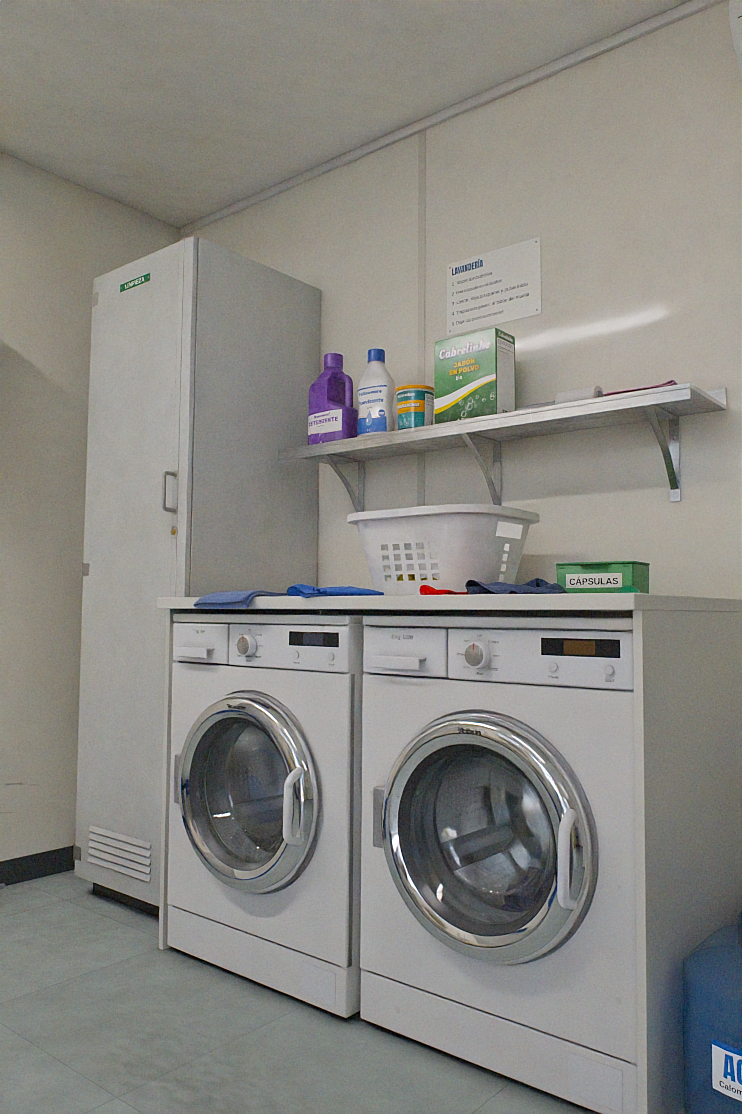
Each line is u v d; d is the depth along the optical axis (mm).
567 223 2207
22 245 2755
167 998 1870
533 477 2227
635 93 2107
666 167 2045
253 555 2485
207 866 1984
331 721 1826
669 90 2051
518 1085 1532
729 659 1752
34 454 2761
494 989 1559
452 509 1835
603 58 2169
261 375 2538
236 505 2442
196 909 2069
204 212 3124
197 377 2350
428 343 2473
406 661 1696
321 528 2700
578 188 2193
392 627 1764
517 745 1509
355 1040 1692
